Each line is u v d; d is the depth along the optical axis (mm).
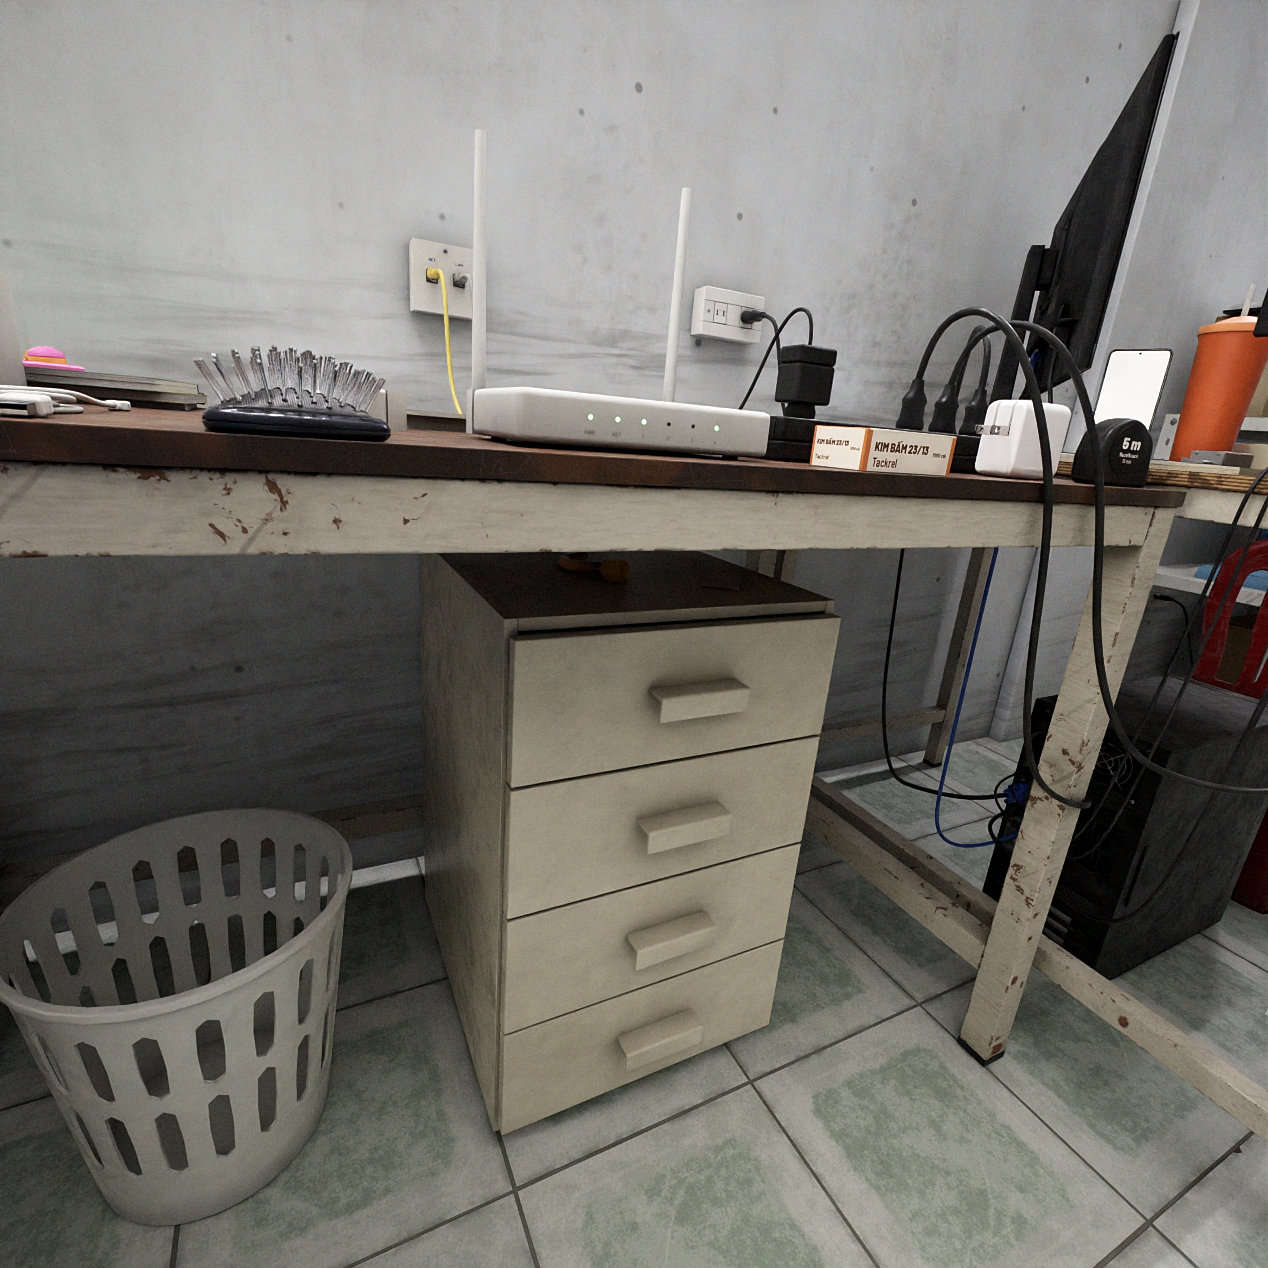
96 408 462
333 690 1026
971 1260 654
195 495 293
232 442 290
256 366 338
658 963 722
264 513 307
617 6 921
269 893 1062
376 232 874
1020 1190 720
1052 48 1275
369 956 956
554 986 663
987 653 1768
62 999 648
